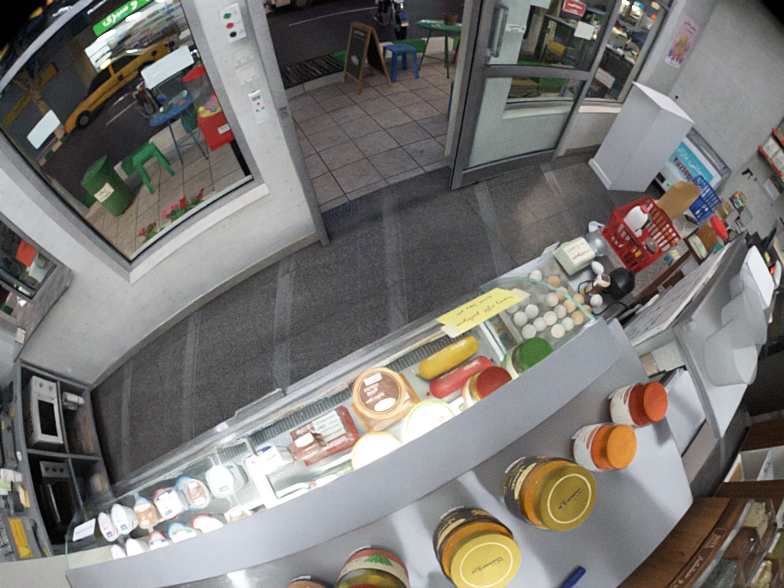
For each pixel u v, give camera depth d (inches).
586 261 38.89
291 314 71.01
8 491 17.31
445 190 82.24
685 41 31.82
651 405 13.01
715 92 41.44
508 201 81.72
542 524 10.99
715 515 38.64
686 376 26.89
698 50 32.94
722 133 52.06
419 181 83.15
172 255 52.26
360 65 87.05
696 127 63.40
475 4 33.18
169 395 64.66
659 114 48.78
